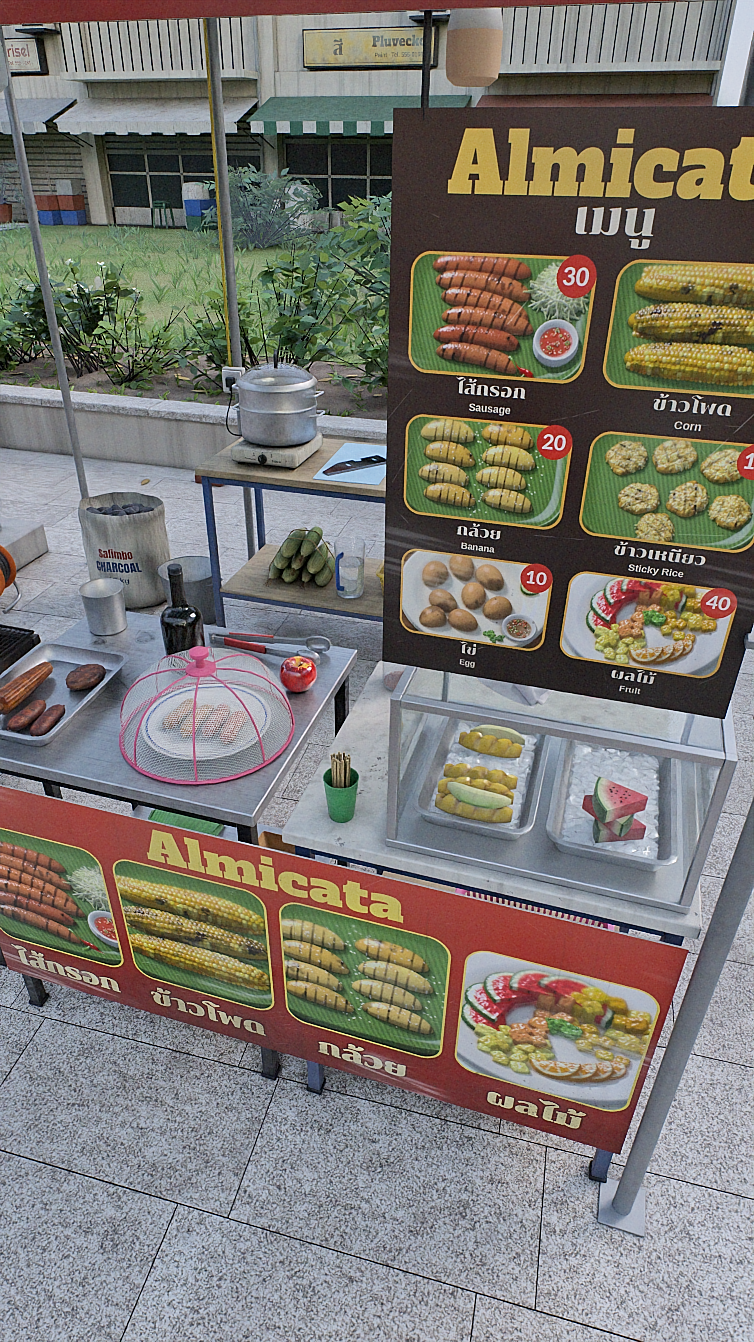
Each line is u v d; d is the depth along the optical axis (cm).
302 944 151.7
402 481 96.4
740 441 83.2
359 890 139.1
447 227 81.1
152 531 354.4
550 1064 148.1
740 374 80.1
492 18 129.7
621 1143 154.1
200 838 144.6
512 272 81.4
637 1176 152.6
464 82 134.8
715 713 99.9
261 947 156.0
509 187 77.8
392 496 97.8
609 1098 148.1
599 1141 155.8
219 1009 171.9
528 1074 151.6
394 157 79.3
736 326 78.1
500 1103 159.1
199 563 364.6
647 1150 147.6
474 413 89.8
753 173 71.7
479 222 80.0
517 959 136.2
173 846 148.1
